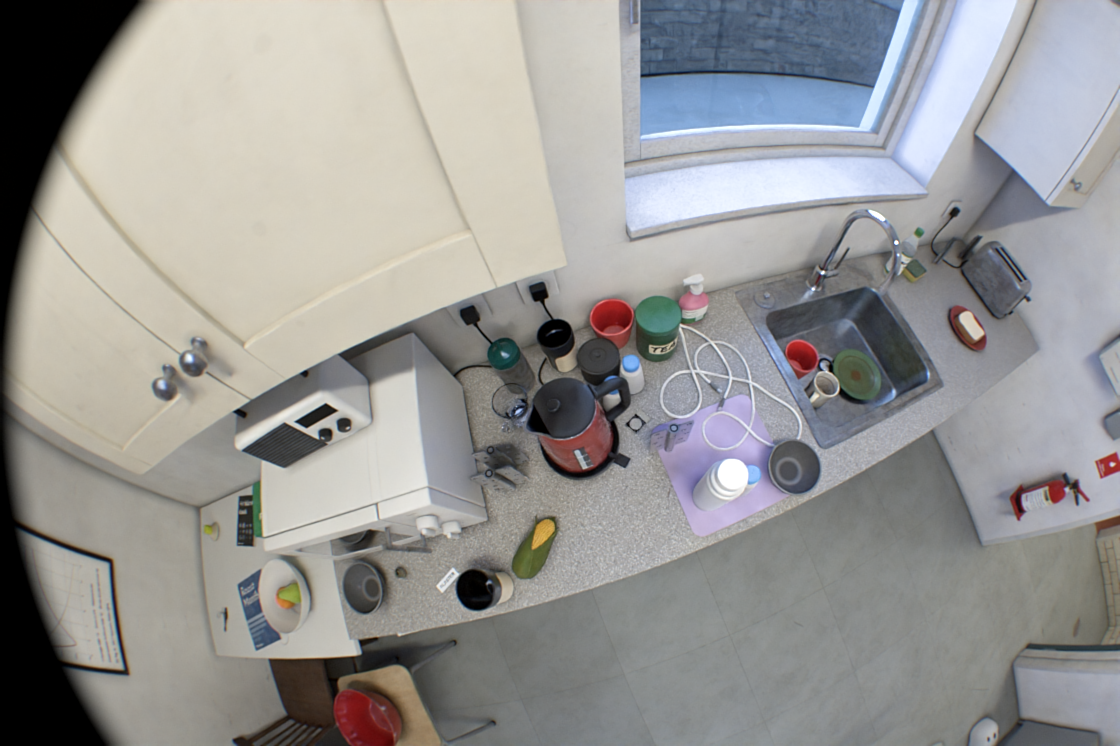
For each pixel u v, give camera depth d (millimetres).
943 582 1434
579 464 740
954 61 495
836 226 922
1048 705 741
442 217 243
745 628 1425
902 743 1067
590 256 756
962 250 1181
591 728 1229
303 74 99
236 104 83
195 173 93
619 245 756
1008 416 1243
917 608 1394
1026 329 1018
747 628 1425
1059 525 957
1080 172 384
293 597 722
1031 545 1442
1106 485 696
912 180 858
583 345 865
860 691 1244
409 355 634
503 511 779
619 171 587
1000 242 1035
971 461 1531
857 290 1060
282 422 429
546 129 468
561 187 577
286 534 481
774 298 1008
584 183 586
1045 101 351
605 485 806
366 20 94
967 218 1072
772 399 889
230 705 512
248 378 254
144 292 108
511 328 868
